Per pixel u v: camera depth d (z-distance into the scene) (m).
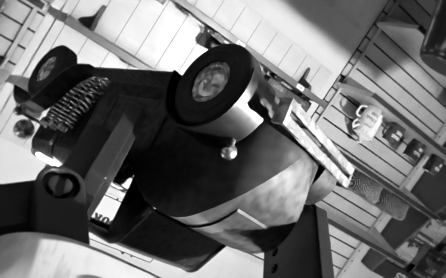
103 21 1.733
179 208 0.128
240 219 0.130
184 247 0.155
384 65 2.223
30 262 0.073
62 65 0.199
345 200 2.418
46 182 0.106
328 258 0.137
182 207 0.128
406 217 2.503
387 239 2.536
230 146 0.123
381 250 2.208
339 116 2.232
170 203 0.132
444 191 2.384
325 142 0.135
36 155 0.219
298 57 2.056
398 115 1.973
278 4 1.956
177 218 0.129
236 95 0.120
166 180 0.138
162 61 1.857
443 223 2.511
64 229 0.097
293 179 0.133
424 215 2.414
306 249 0.142
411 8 2.169
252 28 1.939
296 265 0.142
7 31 1.633
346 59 2.157
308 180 0.139
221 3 1.861
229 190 0.123
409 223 2.468
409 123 2.008
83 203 0.104
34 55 1.692
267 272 0.158
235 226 0.132
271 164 0.127
